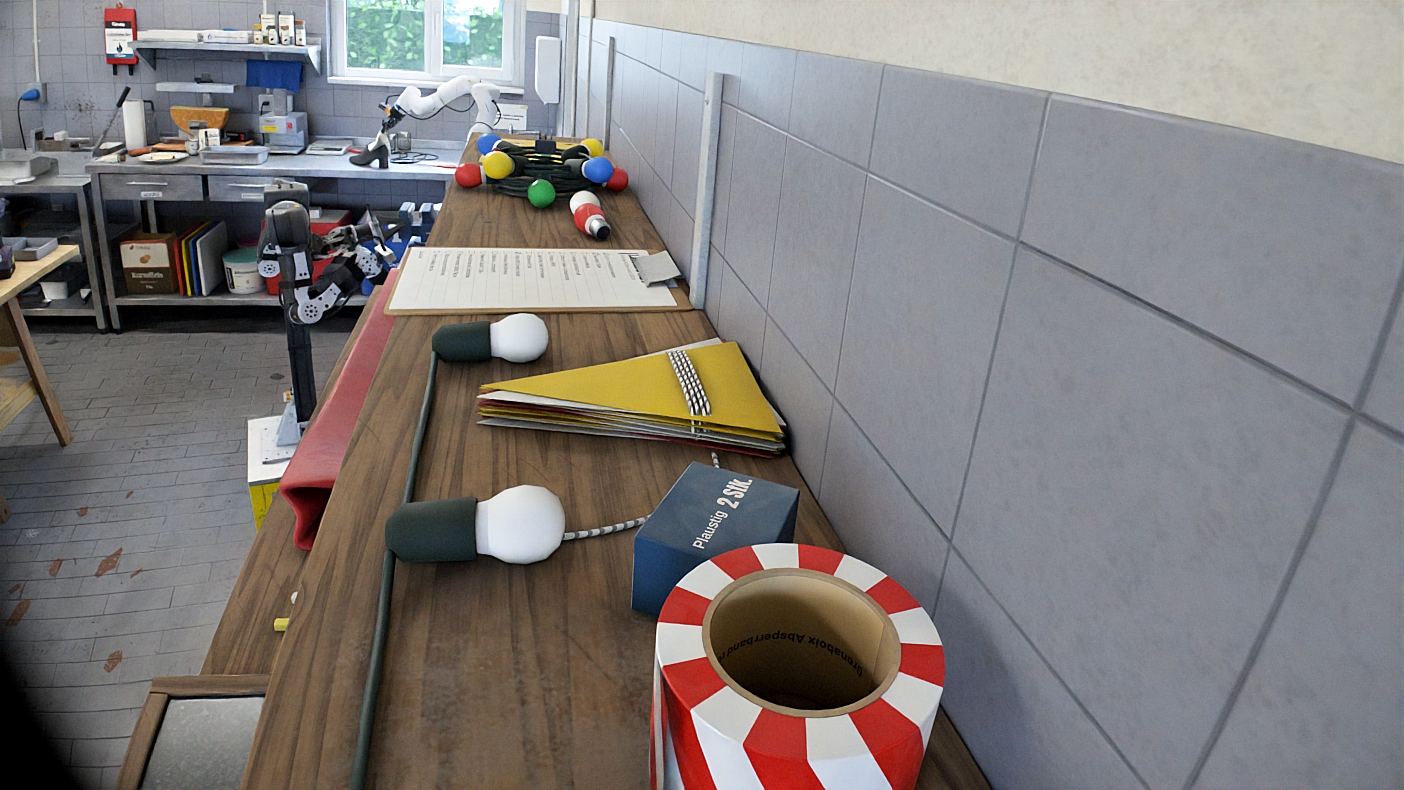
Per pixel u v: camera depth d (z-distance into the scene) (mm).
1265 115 212
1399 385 168
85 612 1895
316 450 1030
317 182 4236
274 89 3726
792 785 249
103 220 3347
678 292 884
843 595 334
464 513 406
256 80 3899
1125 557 254
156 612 1971
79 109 3683
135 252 3500
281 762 283
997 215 328
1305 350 193
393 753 299
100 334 3504
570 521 469
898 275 413
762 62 649
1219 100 228
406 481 476
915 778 288
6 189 3110
